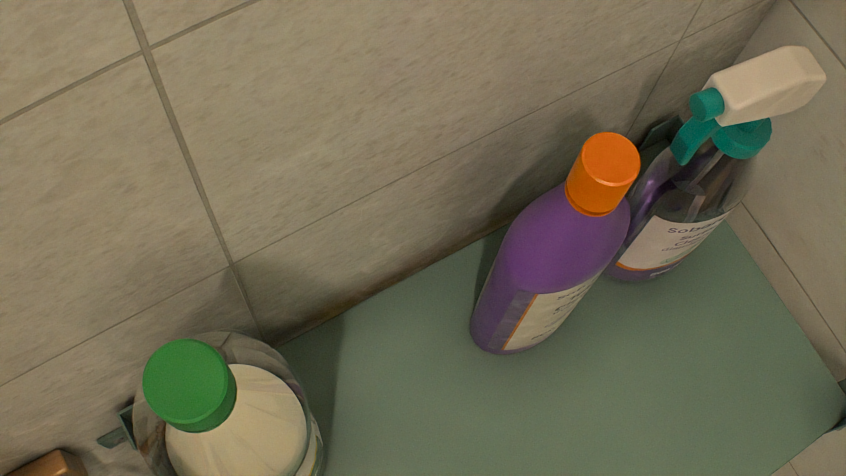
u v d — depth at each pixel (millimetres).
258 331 567
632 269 590
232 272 455
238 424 437
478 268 624
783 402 602
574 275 455
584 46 447
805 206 629
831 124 560
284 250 468
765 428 594
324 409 579
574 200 409
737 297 630
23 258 322
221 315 502
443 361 598
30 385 433
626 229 466
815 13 523
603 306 620
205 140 326
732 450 587
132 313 428
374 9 311
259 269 472
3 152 260
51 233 319
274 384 446
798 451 589
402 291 614
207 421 312
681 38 516
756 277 637
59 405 482
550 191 448
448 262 624
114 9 235
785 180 637
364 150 414
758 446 589
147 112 288
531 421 586
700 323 620
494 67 411
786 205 650
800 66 396
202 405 308
